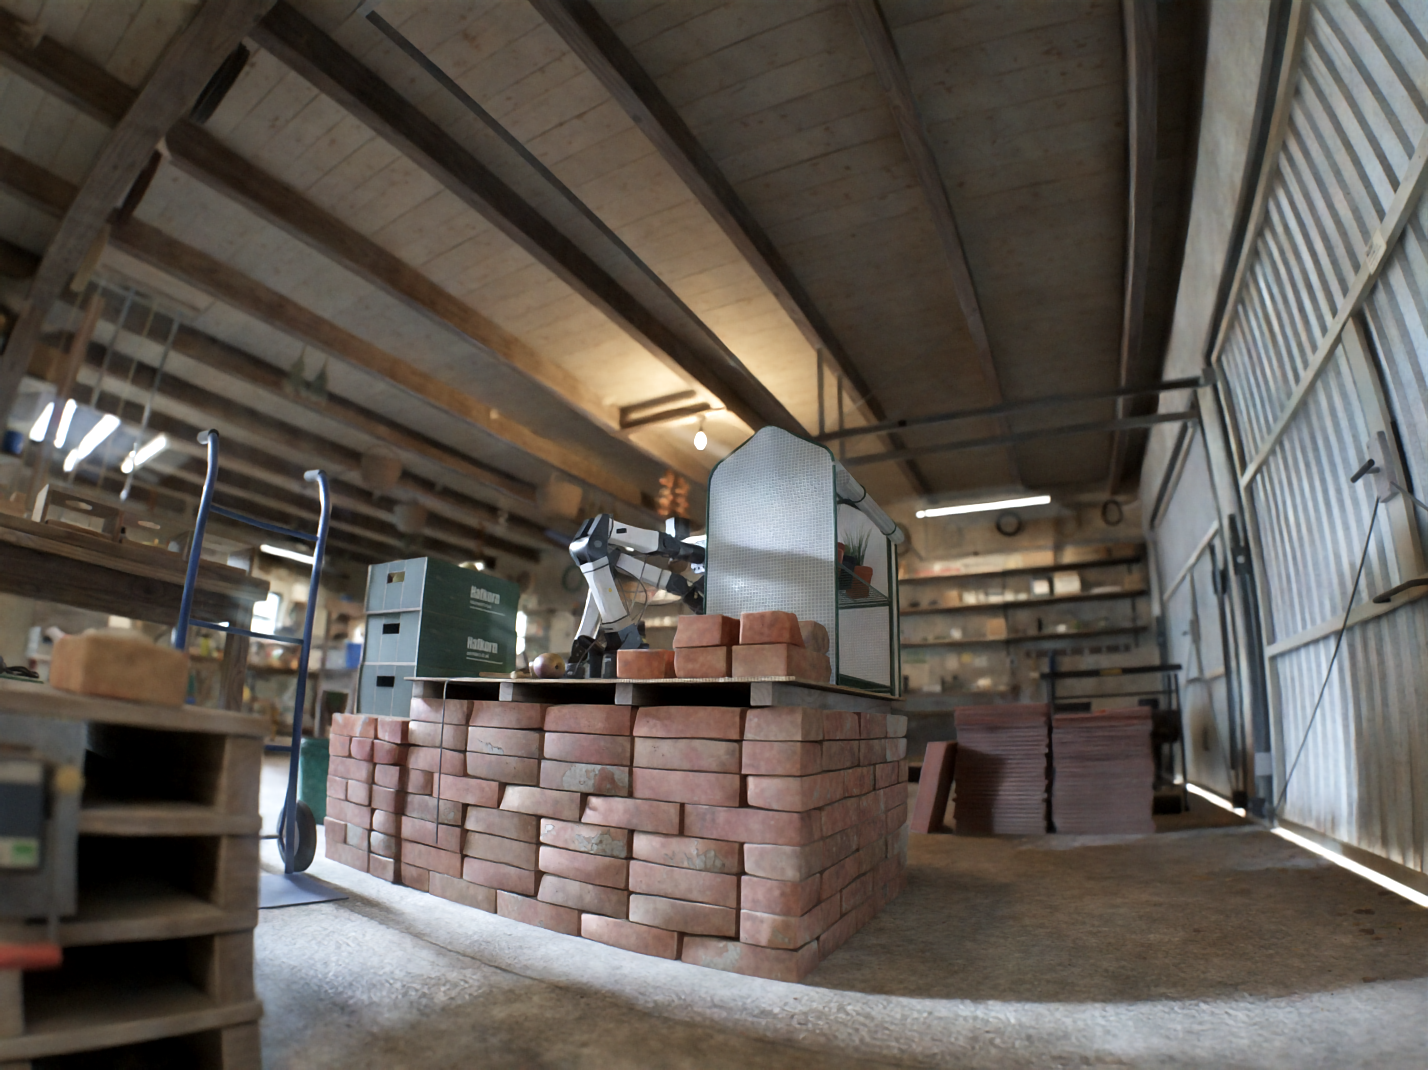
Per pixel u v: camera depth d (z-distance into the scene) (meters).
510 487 6.237
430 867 1.581
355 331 3.832
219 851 0.618
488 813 1.523
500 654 2.114
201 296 3.347
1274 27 1.164
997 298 3.457
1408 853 1.161
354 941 1.136
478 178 2.573
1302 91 1.254
